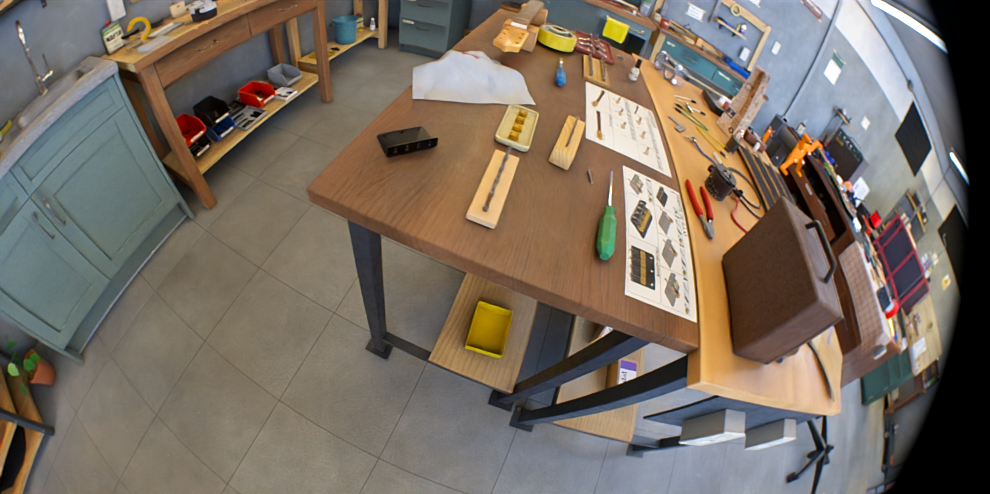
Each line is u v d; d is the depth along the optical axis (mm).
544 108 610
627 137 581
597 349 481
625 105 684
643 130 614
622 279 359
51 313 607
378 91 2192
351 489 738
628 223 422
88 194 751
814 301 153
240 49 1670
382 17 2487
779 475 451
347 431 871
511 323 984
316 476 751
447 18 2278
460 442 873
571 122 531
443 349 917
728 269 353
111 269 914
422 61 2584
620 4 1820
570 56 854
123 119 815
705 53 1568
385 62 2525
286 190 1526
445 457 836
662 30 1649
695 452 737
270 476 721
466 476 792
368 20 2858
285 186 1543
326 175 437
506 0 2473
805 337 178
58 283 647
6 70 371
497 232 395
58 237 634
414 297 1222
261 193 1501
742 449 665
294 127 1865
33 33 438
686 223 435
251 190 1508
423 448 854
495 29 928
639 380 431
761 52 1466
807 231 216
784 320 195
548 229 404
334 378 988
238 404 866
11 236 419
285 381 955
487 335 950
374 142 491
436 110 563
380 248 579
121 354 855
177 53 905
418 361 1057
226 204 1436
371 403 944
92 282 817
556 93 664
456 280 1284
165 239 1257
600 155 526
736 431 248
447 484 773
